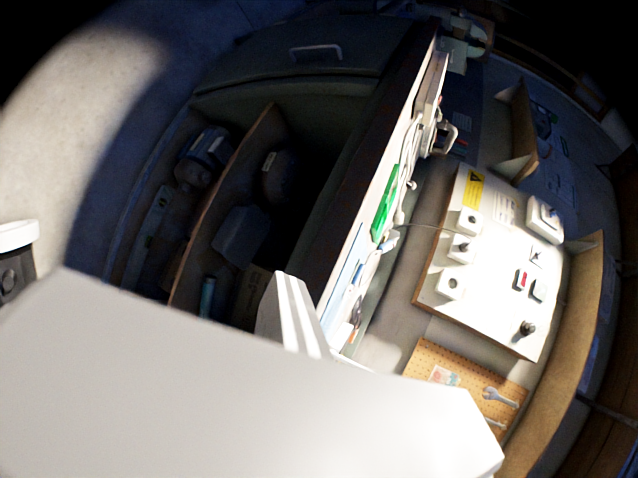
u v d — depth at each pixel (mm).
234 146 668
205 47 372
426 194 757
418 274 766
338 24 262
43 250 328
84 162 334
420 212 765
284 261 859
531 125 388
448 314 633
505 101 557
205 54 399
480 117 644
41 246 316
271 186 492
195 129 502
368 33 237
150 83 342
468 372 671
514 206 545
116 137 381
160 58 291
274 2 328
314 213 283
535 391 573
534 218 482
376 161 224
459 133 693
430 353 721
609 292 318
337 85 282
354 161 233
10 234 153
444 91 696
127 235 496
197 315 533
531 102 368
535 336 520
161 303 695
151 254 608
